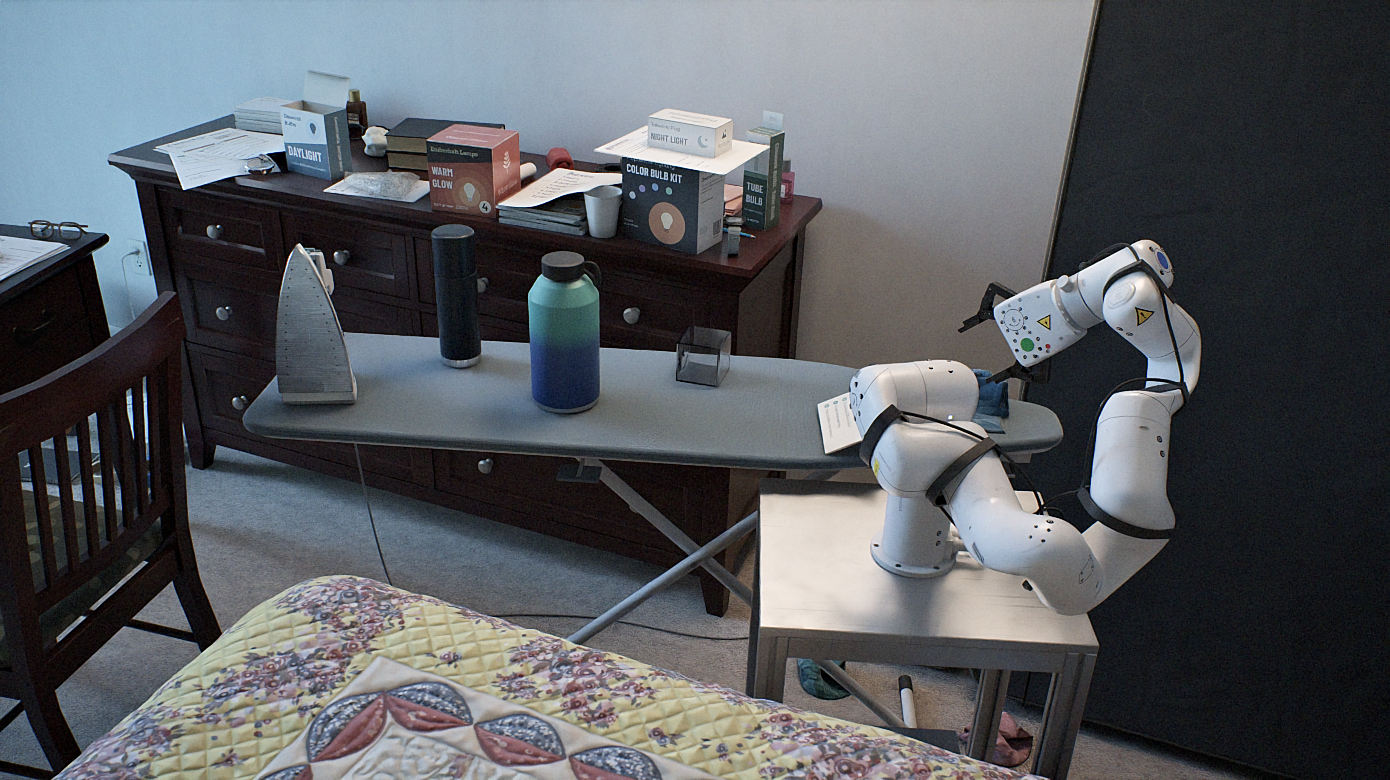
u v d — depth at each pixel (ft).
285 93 10.268
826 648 5.226
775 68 8.491
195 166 8.892
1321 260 6.565
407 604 4.827
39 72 11.282
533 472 9.043
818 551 5.693
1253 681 7.370
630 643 8.591
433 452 9.323
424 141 8.882
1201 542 7.247
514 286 8.355
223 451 10.773
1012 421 6.526
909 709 7.949
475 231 8.087
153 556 7.365
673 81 8.835
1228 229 6.697
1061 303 5.319
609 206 7.710
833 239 8.888
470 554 9.493
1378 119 6.275
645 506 7.037
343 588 4.863
